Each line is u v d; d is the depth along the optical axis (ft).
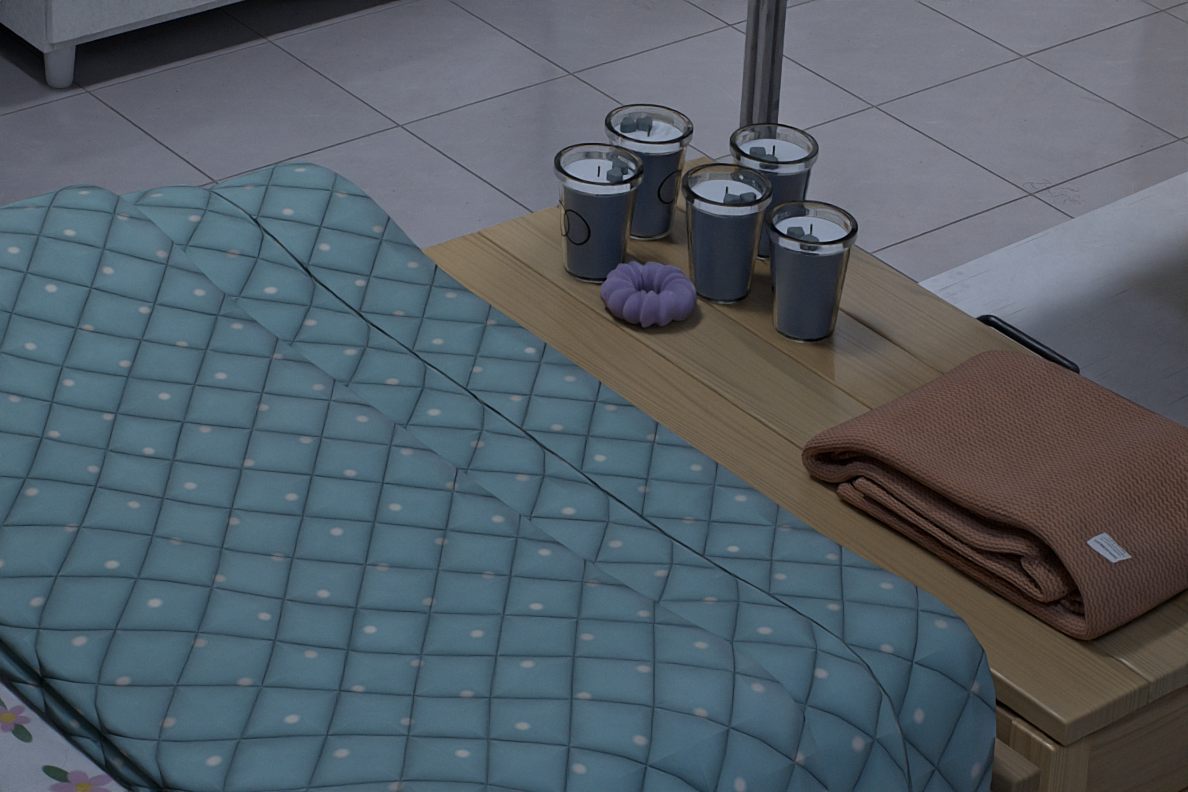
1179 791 10.078
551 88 16.780
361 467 9.360
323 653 8.614
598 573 8.977
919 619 9.056
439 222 15.516
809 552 9.342
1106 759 9.760
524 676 8.515
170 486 9.233
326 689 8.470
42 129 16.008
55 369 9.686
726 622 8.862
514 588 8.896
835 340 11.244
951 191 16.149
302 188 10.769
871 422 10.386
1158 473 10.148
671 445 9.779
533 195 15.805
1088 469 10.113
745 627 8.840
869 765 8.650
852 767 8.611
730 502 9.544
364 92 16.591
